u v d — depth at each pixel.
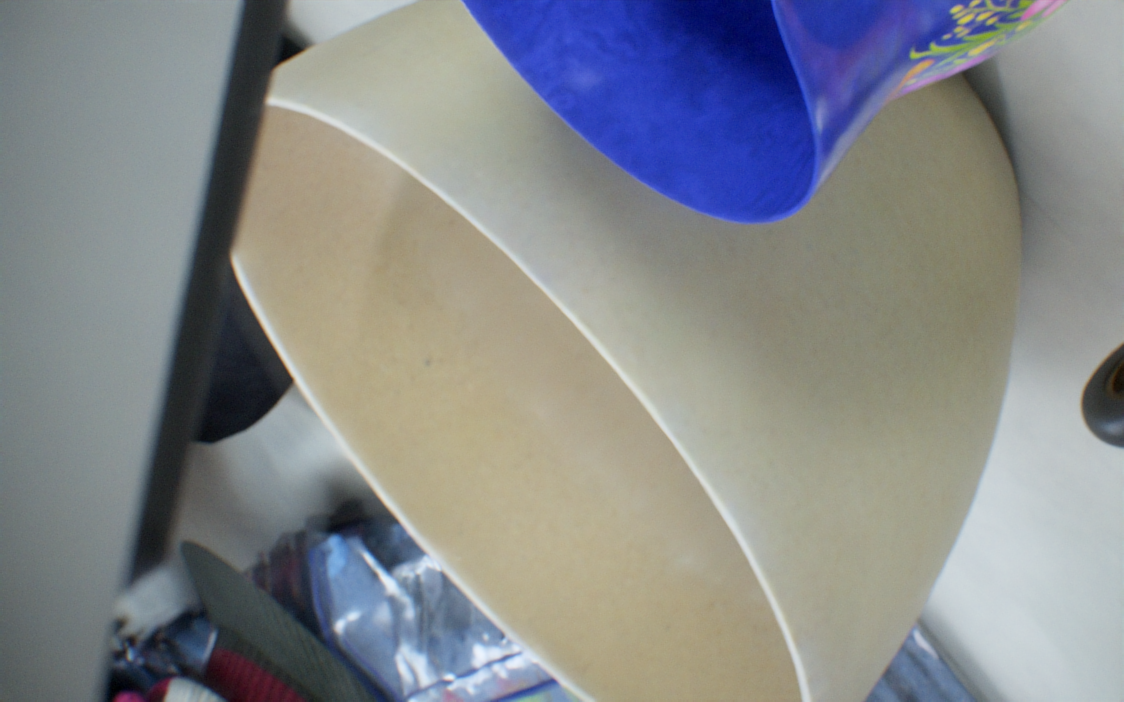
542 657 0.634
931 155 0.541
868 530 0.512
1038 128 0.566
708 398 0.487
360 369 0.644
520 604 0.641
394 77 0.516
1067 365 0.620
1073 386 0.624
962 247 0.539
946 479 0.533
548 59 0.432
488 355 0.654
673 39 0.434
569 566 0.645
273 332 0.629
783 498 0.494
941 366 0.527
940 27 0.381
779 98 0.422
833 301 0.506
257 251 0.618
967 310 0.537
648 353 0.484
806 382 0.499
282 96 0.524
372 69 0.520
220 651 1.151
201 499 1.358
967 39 0.388
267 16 0.055
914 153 0.537
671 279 0.490
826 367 0.502
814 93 0.360
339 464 1.128
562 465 0.654
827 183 0.516
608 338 0.482
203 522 1.387
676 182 0.420
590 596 0.641
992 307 0.549
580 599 0.641
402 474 0.647
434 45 0.523
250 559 1.361
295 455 1.171
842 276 0.509
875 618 0.523
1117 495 0.641
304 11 0.834
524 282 0.654
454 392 0.652
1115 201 0.561
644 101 0.430
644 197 0.496
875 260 0.516
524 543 0.648
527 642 0.636
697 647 0.624
